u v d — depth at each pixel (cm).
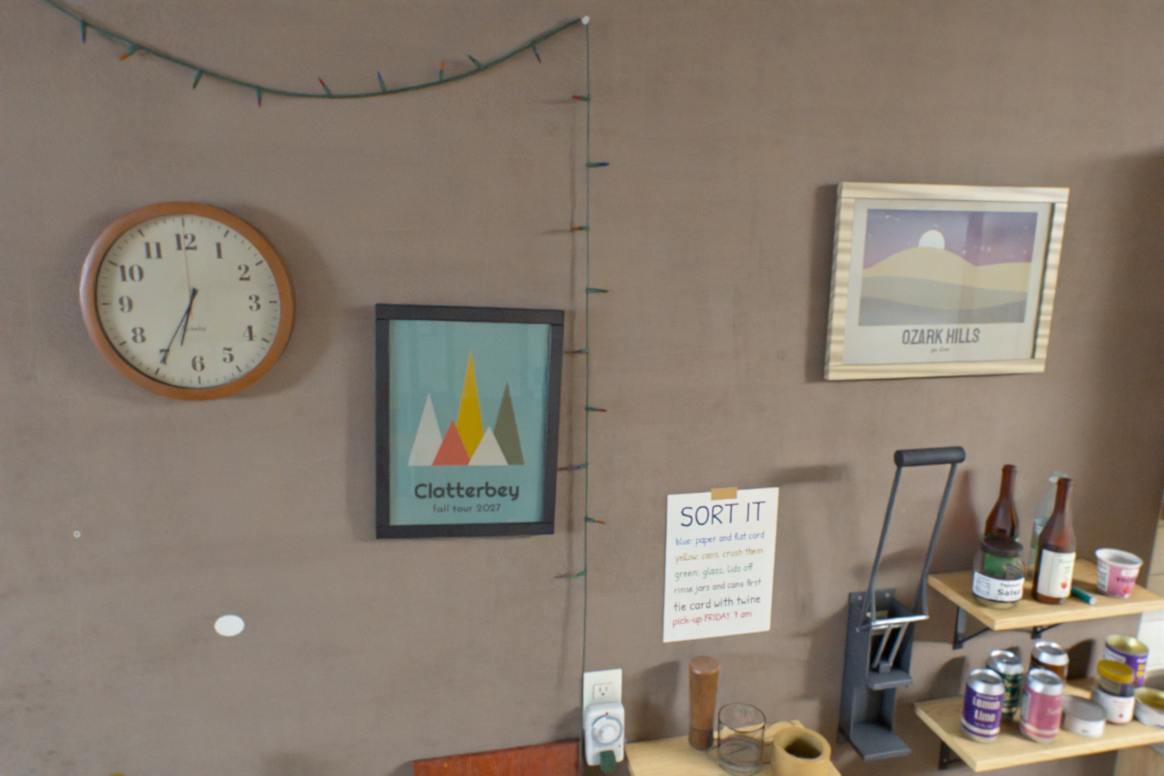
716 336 130.5
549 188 119.5
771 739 144.6
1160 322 150.3
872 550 146.4
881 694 153.7
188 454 115.9
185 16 104.1
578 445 129.1
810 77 124.9
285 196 111.5
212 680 123.8
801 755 140.1
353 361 118.4
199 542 118.9
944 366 138.4
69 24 101.5
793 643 146.9
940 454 128.7
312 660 126.8
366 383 119.5
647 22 117.5
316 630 125.8
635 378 128.9
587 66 115.7
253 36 106.4
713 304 129.2
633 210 123.0
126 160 106.1
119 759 123.1
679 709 144.3
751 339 132.0
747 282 129.7
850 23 124.5
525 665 135.4
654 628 139.5
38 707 118.7
